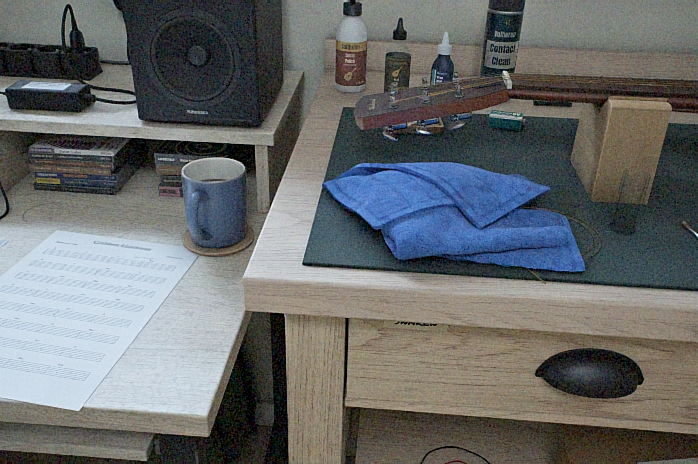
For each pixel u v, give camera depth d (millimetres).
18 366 666
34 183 1003
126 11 840
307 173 775
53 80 1070
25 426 759
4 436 746
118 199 988
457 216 620
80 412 624
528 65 1122
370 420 1399
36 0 1157
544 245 607
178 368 670
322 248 621
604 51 1104
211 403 630
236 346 721
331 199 710
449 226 604
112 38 1179
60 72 1073
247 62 861
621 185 711
